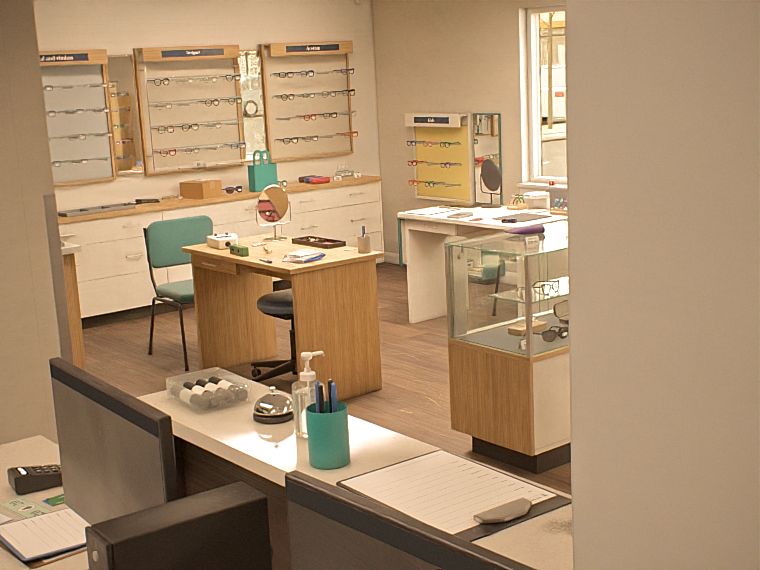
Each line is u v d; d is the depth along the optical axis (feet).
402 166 30.734
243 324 21.721
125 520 6.009
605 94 1.499
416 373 20.615
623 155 1.492
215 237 20.634
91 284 25.185
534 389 15.091
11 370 13.353
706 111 1.381
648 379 1.521
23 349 13.411
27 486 9.038
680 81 1.403
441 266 24.795
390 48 30.311
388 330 23.966
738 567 1.457
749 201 1.354
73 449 7.574
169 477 6.361
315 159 30.103
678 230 1.442
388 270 30.717
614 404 1.577
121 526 5.933
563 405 15.508
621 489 1.593
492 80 27.485
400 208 31.102
